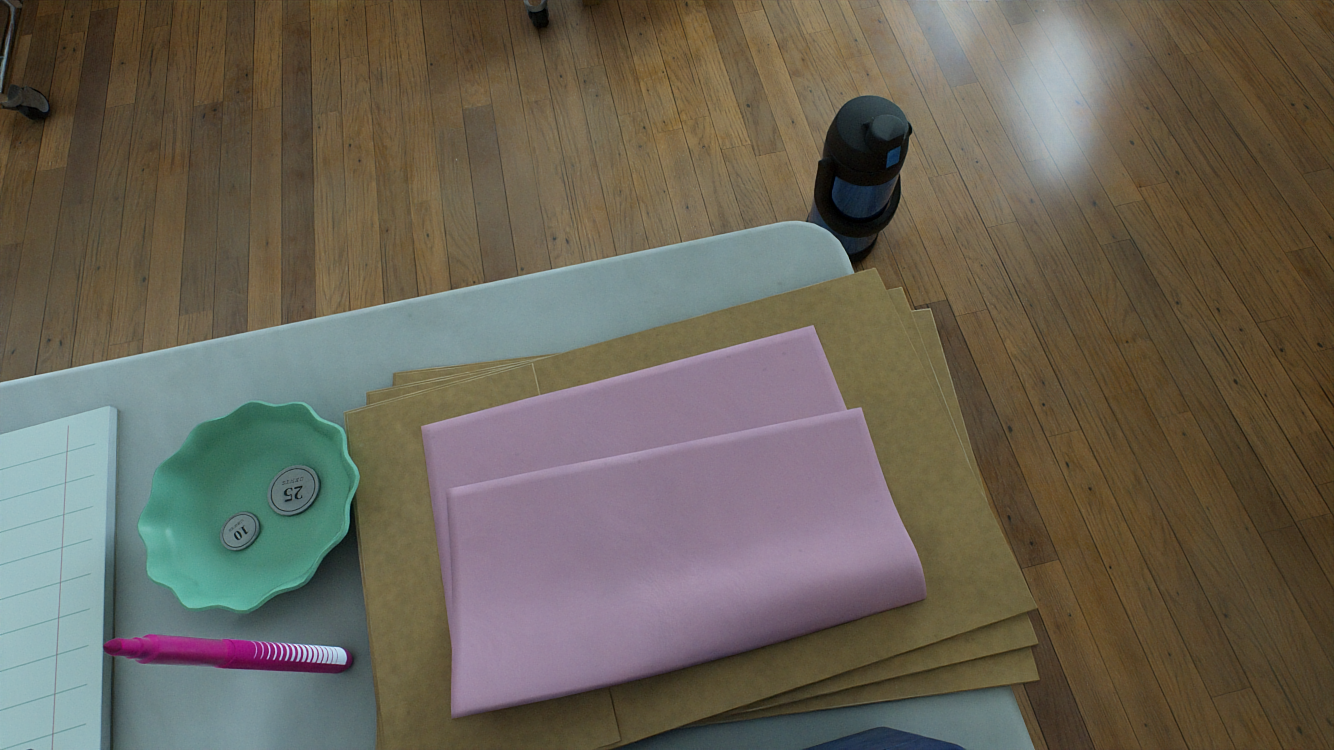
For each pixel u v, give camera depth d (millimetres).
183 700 318
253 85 1459
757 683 308
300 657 280
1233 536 1051
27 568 337
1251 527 1055
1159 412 1130
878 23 1485
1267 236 1255
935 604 321
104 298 1263
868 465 346
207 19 1539
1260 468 1090
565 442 352
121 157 1391
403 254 1285
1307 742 942
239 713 316
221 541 340
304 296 1255
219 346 390
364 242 1297
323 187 1350
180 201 1345
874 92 1410
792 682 308
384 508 340
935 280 1237
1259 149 1331
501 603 319
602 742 299
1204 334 1183
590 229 1297
